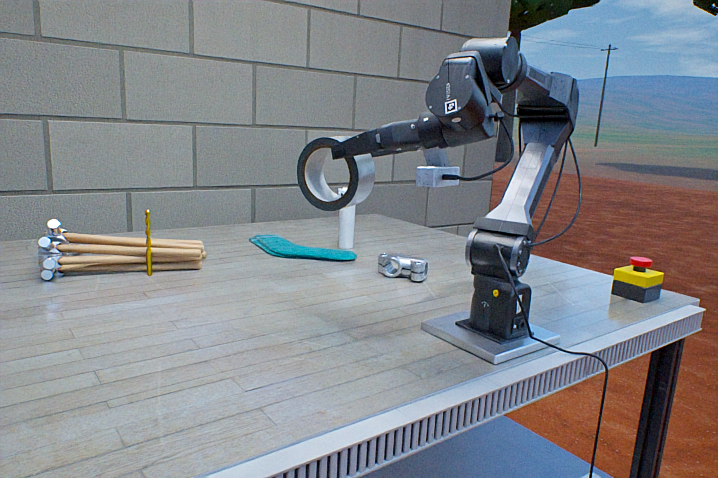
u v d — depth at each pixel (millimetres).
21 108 1405
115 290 978
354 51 1945
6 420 559
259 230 1561
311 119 1901
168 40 1578
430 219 2333
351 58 1943
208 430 559
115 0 1479
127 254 1077
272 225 1644
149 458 509
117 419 571
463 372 722
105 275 1064
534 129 901
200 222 1745
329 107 1932
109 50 1495
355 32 1931
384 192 2157
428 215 2321
